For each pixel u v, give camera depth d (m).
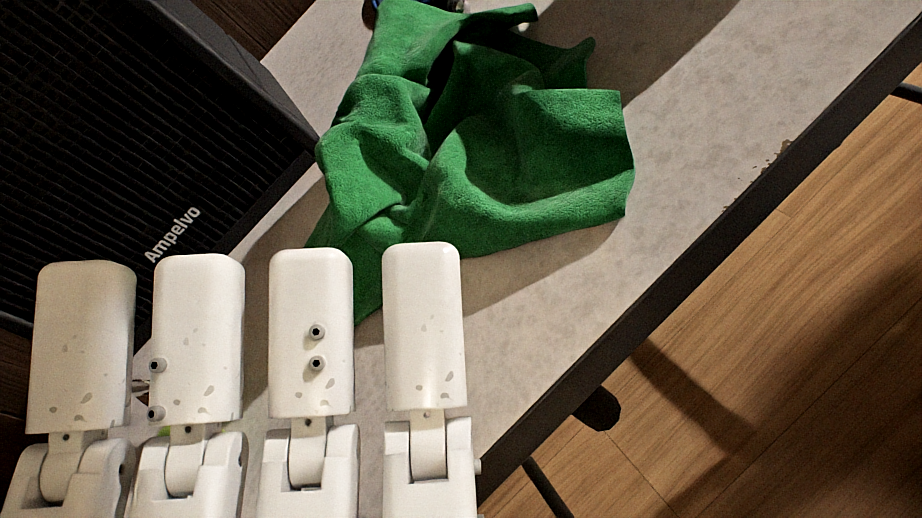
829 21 0.277
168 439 0.104
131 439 0.445
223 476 0.099
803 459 0.851
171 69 0.420
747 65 0.291
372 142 0.349
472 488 0.098
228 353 0.105
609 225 0.290
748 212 0.264
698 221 0.263
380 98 0.365
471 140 0.349
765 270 1.019
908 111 1.015
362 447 0.310
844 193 1.007
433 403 0.102
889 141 1.008
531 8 0.411
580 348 0.265
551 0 0.418
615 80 0.340
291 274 0.106
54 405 0.101
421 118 0.397
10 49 0.388
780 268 1.006
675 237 0.266
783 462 0.863
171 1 0.465
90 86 0.403
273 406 0.102
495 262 0.322
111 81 0.409
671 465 0.948
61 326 0.103
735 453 0.904
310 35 0.655
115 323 0.106
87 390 0.102
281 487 0.097
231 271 0.108
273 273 0.107
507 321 0.297
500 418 0.271
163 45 0.412
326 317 0.105
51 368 0.102
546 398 0.264
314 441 0.102
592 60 0.360
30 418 0.101
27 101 0.391
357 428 0.108
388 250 0.108
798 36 0.282
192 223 0.481
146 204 0.469
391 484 0.097
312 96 0.570
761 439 0.894
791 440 0.871
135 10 0.393
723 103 0.288
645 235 0.276
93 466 0.100
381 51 0.386
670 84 0.314
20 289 0.463
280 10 0.723
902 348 0.849
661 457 0.963
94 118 0.428
